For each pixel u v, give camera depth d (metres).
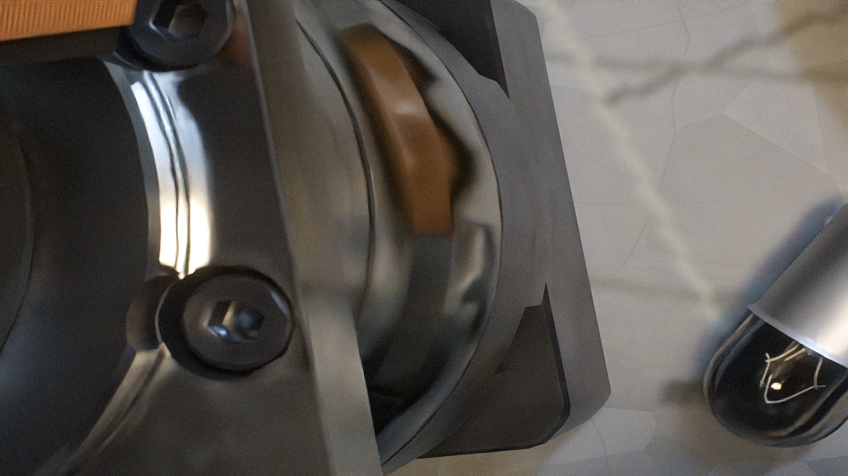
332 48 0.104
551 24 0.171
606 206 0.169
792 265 0.152
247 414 0.085
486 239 0.119
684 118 0.167
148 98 0.086
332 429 0.085
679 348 0.167
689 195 0.166
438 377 0.117
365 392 0.091
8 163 0.086
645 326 0.168
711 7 0.166
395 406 0.111
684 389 0.166
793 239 0.163
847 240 0.147
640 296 0.168
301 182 0.088
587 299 0.164
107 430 0.087
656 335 0.167
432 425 0.128
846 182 0.162
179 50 0.088
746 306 0.165
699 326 0.166
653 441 0.167
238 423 0.086
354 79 0.104
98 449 0.088
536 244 0.135
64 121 0.085
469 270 0.115
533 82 0.161
